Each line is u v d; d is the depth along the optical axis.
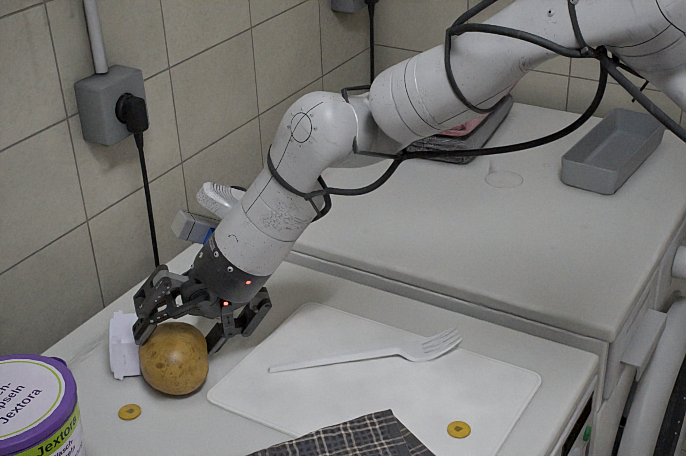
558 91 1.699
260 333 1.123
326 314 1.147
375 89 0.823
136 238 1.371
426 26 1.779
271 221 0.912
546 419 0.977
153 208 1.388
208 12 1.392
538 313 1.153
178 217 1.009
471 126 1.448
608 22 0.667
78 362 1.086
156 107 1.341
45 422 0.833
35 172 1.174
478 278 1.211
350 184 1.450
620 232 1.299
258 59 1.530
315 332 1.116
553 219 1.336
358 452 0.932
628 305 1.153
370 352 1.061
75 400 0.868
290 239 0.933
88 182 1.259
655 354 1.354
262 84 1.556
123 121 1.219
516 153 1.525
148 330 1.003
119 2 1.230
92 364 1.082
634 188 1.408
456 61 0.766
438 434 0.958
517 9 0.729
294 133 0.859
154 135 1.352
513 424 0.967
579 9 0.683
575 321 1.131
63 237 1.242
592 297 1.166
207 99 1.439
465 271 1.226
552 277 1.207
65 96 1.187
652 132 1.541
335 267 1.297
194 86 1.404
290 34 1.593
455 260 1.250
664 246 1.274
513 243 1.283
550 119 1.638
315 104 0.847
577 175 1.399
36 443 0.825
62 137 1.199
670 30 0.657
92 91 1.181
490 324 1.124
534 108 1.682
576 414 1.026
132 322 1.056
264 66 1.549
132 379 1.056
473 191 1.417
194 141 1.435
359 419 0.967
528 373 1.037
